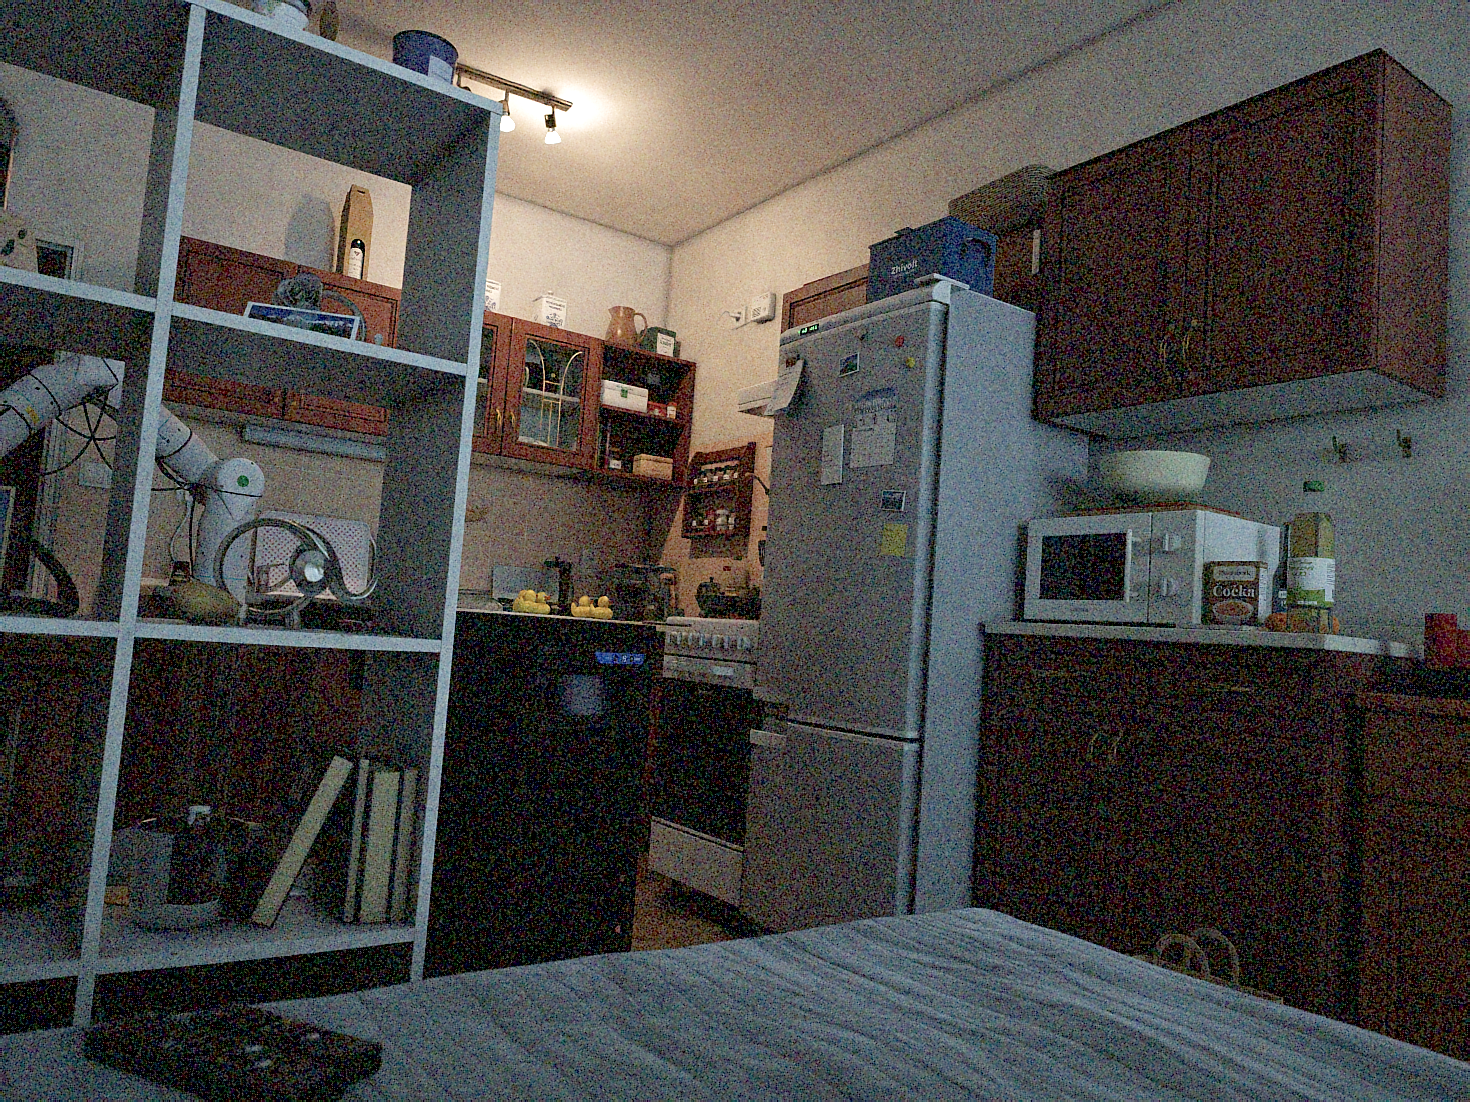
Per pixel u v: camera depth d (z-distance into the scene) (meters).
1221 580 2.217
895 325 2.590
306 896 1.479
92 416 3.617
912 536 2.476
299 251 4.021
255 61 1.361
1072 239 2.648
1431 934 1.792
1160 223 2.445
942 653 2.498
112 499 1.419
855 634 2.588
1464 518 2.173
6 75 3.502
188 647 2.463
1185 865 2.100
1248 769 2.019
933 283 2.539
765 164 4.038
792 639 2.789
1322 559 1.944
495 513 4.444
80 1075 0.661
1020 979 0.977
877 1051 0.770
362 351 1.343
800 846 2.673
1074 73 3.122
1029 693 2.446
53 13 1.281
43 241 3.556
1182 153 2.410
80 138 3.619
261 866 1.361
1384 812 1.865
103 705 1.233
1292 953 1.914
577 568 4.657
